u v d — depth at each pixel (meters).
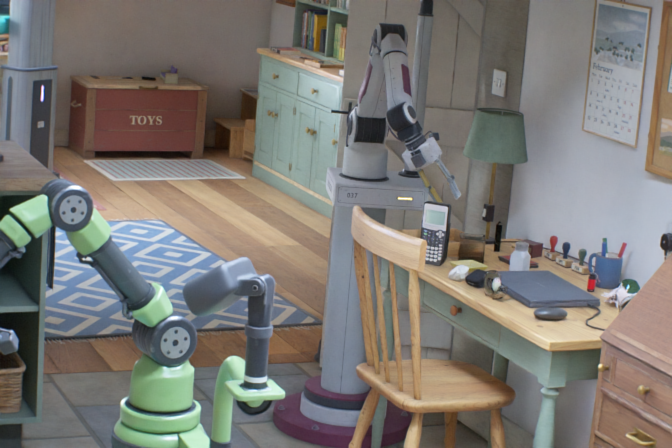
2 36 9.180
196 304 1.924
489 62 5.445
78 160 9.987
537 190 5.172
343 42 9.248
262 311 1.923
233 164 10.272
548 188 5.109
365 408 4.690
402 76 4.799
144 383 2.284
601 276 4.633
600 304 4.455
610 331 3.954
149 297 2.256
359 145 5.239
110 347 6.172
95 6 10.319
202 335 6.436
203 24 10.647
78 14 10.286
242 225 8.515
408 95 4.772
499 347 4.355
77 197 2.155
